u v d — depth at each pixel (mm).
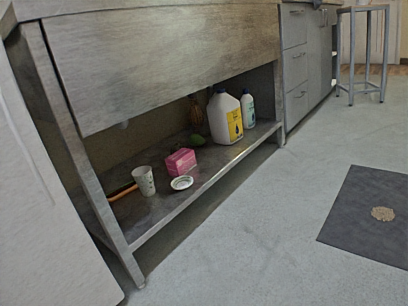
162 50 698
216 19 856
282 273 778
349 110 1986
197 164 1138
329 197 1076
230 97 1233
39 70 474
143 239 769
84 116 554
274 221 1001
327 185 1155
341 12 1939
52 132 1025
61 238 553
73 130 553
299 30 1486
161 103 725
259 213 1058
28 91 717
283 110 1470
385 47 1826
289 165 1371
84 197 1024
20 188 471
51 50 474
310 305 663
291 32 1397
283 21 1297
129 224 823
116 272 877
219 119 1221
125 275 860
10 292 461
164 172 1118
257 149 1611
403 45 3221
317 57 1827
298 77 1576
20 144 428
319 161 1359
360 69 3358
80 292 606
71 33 498
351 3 3409
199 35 804
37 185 498
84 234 600
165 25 691
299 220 982
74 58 514
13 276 468
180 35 741
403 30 3137
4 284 450
